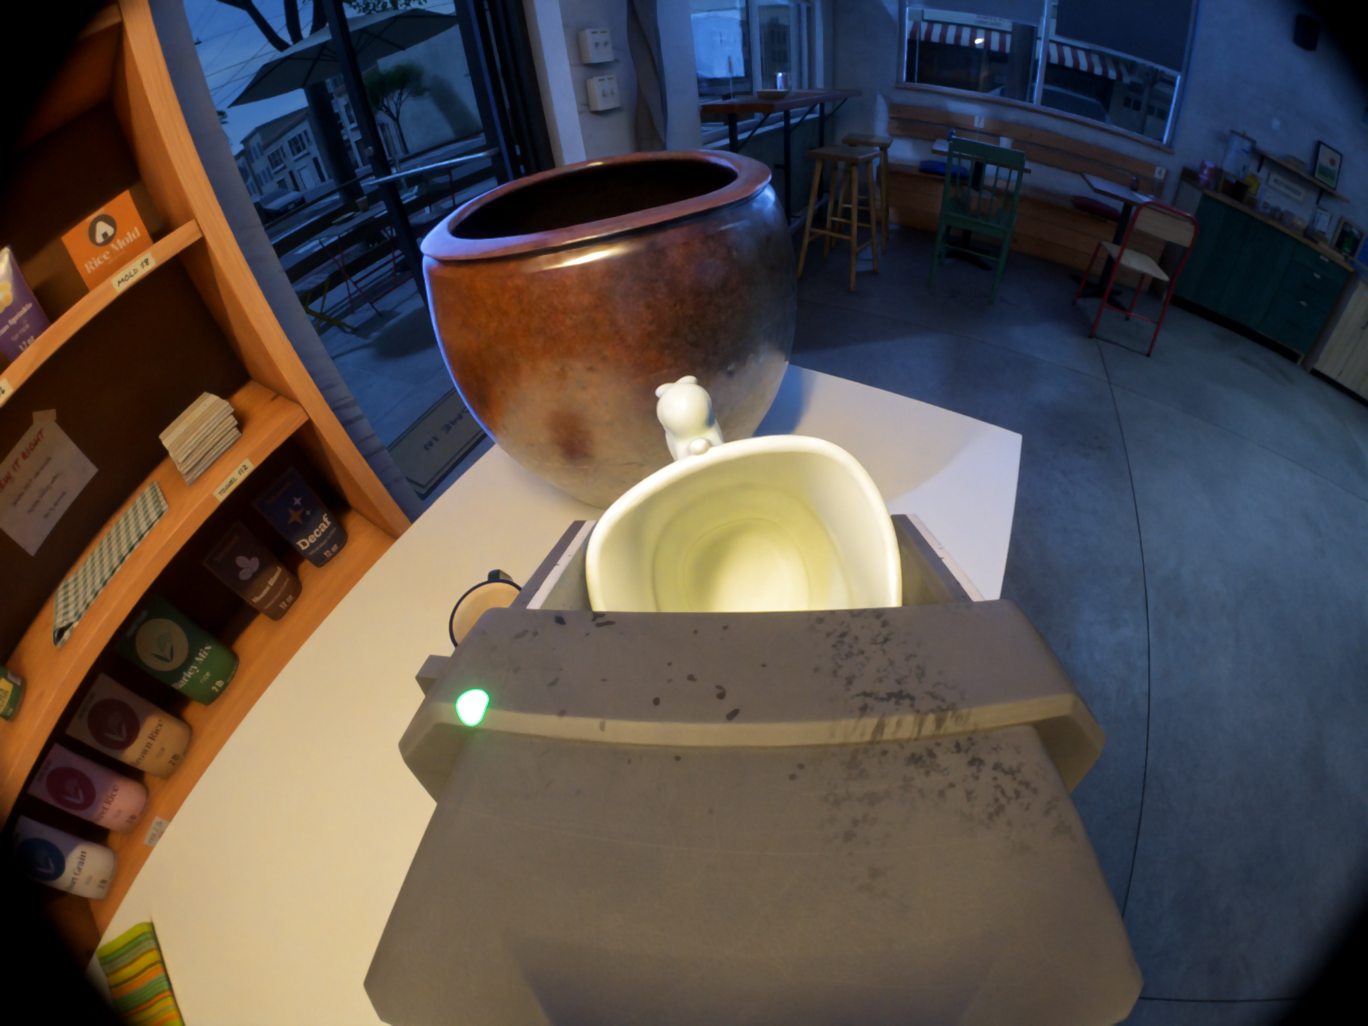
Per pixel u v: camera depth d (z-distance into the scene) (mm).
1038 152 2605
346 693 452
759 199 372
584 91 1182
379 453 1059
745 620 74
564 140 1293
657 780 52
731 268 354
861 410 698
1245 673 909
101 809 358
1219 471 1439
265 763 386
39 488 339
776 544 214
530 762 54
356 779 386
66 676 277
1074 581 1230
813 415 697
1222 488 1379
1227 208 1773
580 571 124
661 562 174
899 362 2005
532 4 949
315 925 276
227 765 377
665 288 335
